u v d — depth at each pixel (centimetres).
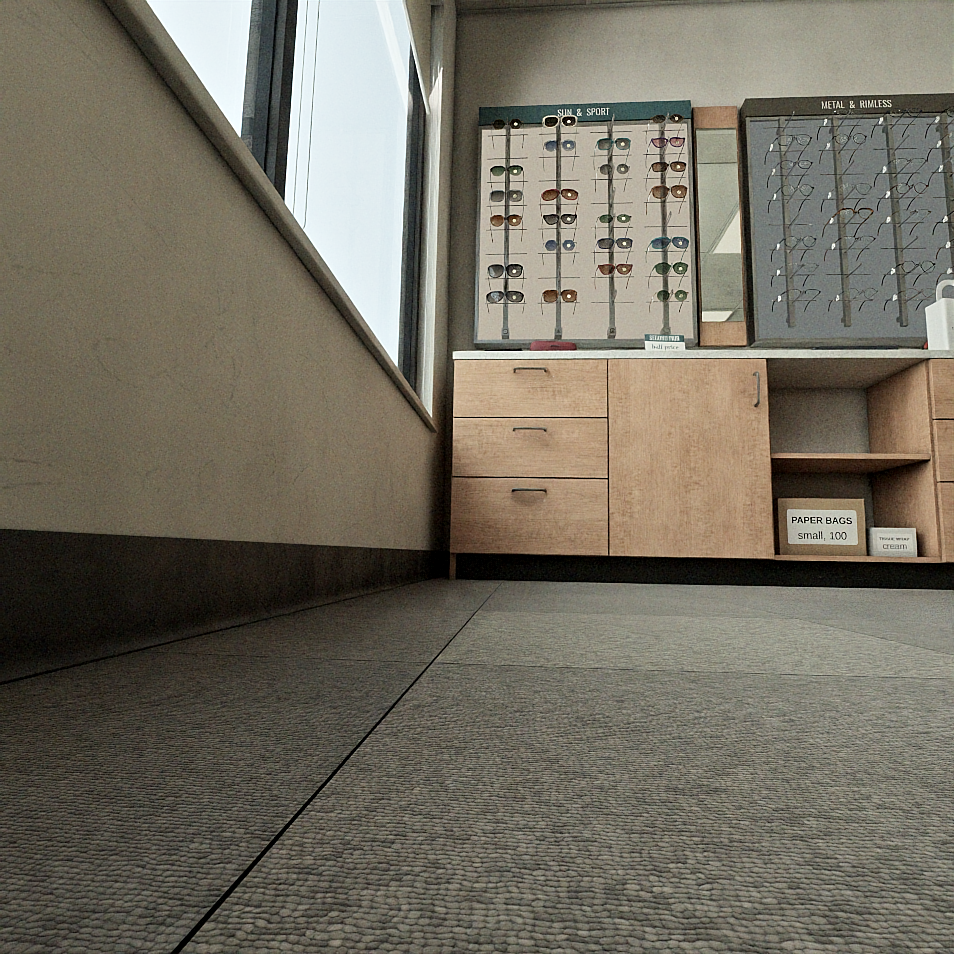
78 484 48.8
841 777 26.2
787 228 256.3
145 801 22.3
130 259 54.9
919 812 22.6
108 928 14.8
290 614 89.2
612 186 264.7
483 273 269.8
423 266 237.6
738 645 66.3
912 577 213.2
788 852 19.4
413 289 232.0
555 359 226.7
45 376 45.3
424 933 14.9
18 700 36.2
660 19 285.0
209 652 54.9
